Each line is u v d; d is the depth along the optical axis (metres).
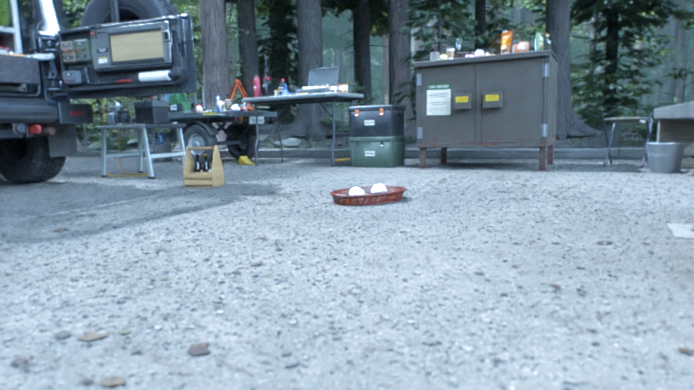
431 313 1.045
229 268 1.432
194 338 0.956
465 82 4.087
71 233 2.009
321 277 1.319
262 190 3.222
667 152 3.446
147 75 3.216
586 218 1.994
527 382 0.758
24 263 1.558
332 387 0.761
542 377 0.771
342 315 1.049
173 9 3.433
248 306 1.120
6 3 3.451
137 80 3.268
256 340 0.938
